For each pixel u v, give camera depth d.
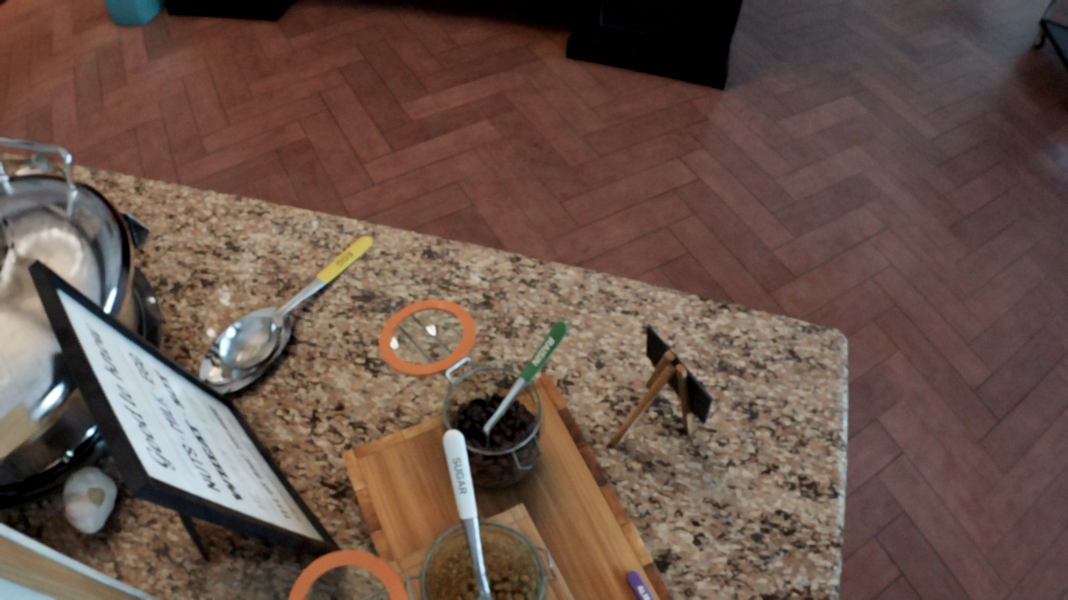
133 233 0.808
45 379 0.535
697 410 0.624
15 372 0.521
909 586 1.441
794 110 2.472
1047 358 1.829
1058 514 1.529
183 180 2.186
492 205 2.120
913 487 1.592
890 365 1.808
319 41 2.678
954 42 2.932
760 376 0.727
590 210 2.117
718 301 0.789
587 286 0.793
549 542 0.567
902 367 1.805
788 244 2.061
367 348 0.739
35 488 0.619
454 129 2.333
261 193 2.145
